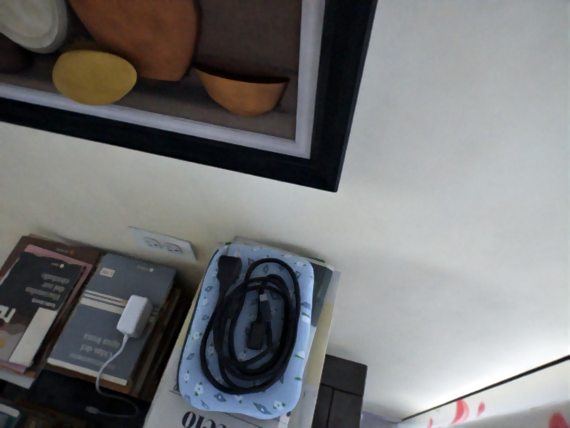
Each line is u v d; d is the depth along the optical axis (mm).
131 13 282
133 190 551
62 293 694
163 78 335
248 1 264
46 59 361
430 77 289
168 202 552
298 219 499
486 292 524
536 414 594
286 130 355
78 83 339
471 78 281
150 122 389
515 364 709
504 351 673
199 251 665
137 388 653
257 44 289
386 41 275
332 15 246
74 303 701
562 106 280
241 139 374
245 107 331
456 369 818
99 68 321
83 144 487
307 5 251
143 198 562
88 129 415
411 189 395
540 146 313
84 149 496
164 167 482
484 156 336
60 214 694
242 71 313
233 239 554
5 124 497
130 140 409
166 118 380
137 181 527
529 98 282
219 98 331
